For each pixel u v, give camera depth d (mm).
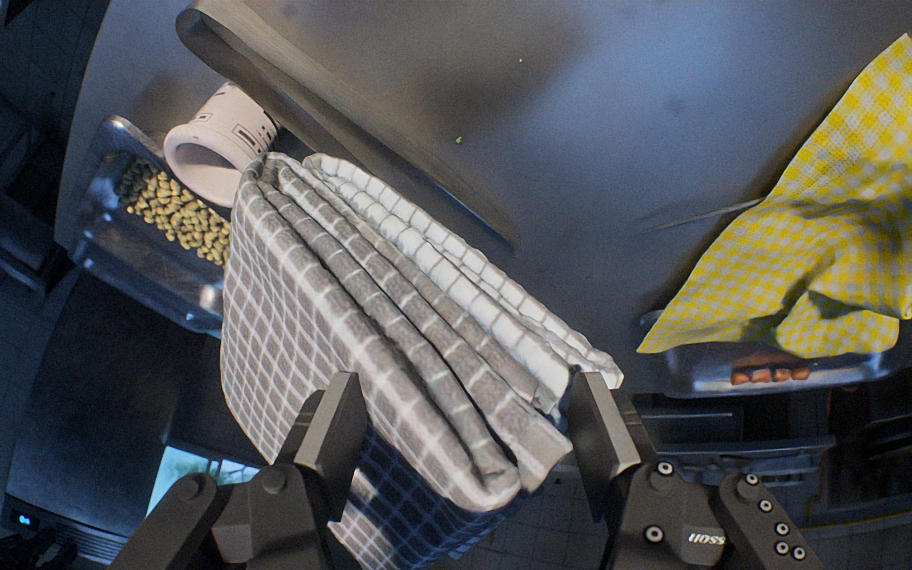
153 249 442
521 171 225
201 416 2411
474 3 144
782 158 164
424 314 124
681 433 1377
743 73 136
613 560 52
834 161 139
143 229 411
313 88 178
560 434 109
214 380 2542
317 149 221
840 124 125
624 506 66
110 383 1404
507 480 90
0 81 1258
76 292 1328
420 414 99
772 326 259
